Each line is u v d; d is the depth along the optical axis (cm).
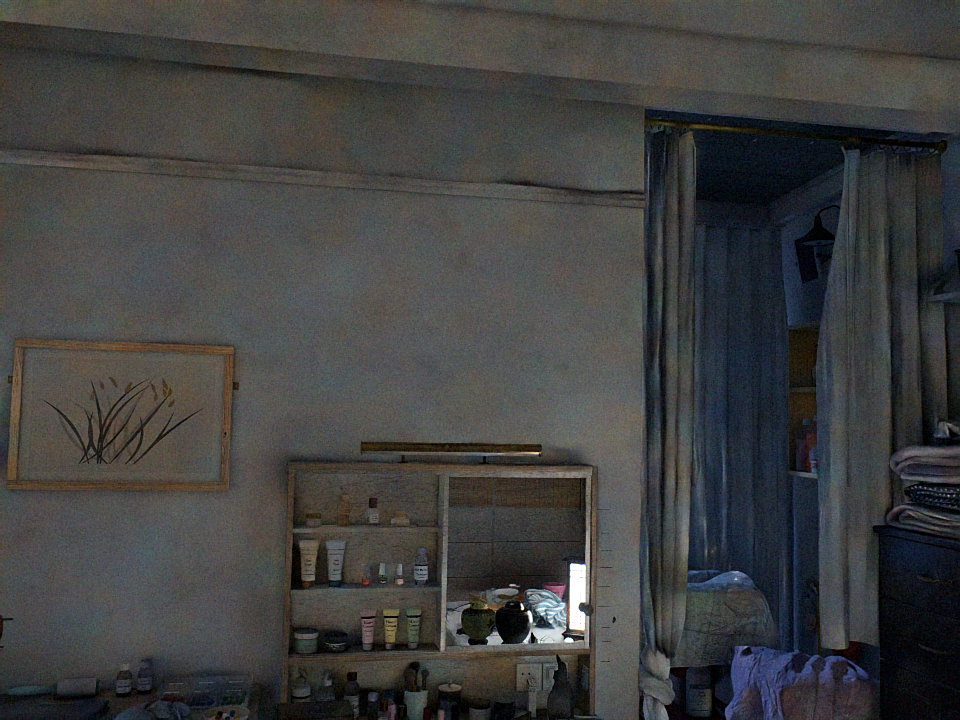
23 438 274.0
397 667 291.8
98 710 245.7
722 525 453.7
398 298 300.1
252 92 294.4
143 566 279.8
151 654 278.9
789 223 482.2
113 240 283.4
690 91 259.2
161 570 280.8
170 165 286.5
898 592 323.5
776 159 424.2
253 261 291.5
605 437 311.7
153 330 284.2
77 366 278.2
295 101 297.0
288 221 294.4
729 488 467.8
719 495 455.9
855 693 340.1
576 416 310.1
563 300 311.5
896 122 282.8
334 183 297.0
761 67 262.3
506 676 298.6
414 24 242.6
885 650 329.5
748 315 462.7
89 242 281.9
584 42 251.9
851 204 351.9
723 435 456.3
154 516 281.2
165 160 285.9
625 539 311.1
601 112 318.1
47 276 279.0
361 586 285.5
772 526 457.4
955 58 273.9
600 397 312.1
